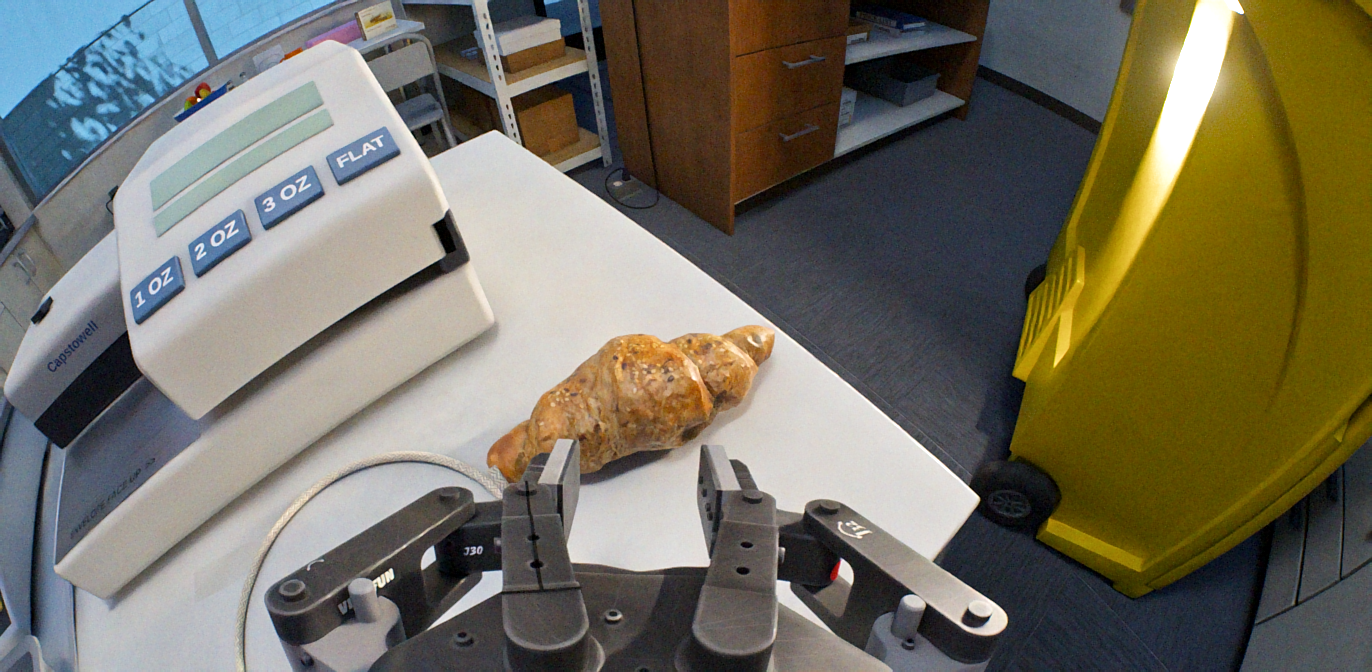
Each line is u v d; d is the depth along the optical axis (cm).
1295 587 39.3
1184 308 42.0
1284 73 14.6
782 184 171.9
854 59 144.5
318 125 21.7
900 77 222.6
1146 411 54.5
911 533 21.3
